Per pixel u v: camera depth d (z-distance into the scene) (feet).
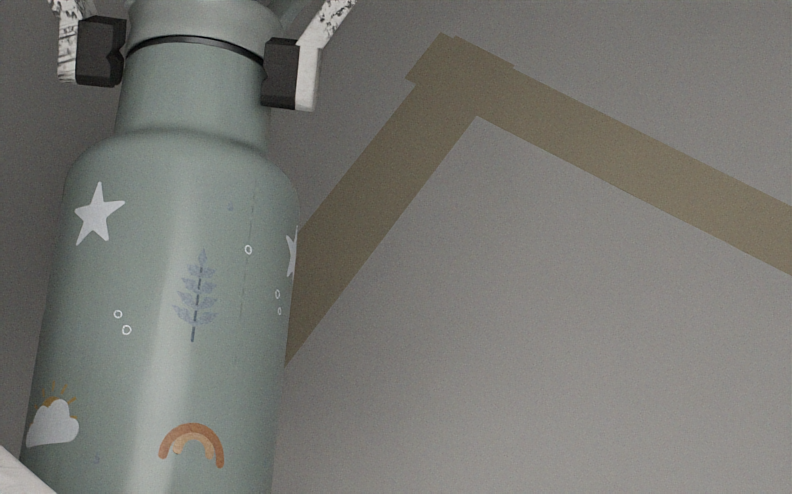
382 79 2.793
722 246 2.616
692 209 2.654
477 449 2.404
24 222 2.610
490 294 2.555
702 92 2.793
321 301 2.539
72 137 2.707
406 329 2.515
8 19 2.846
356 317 2.525
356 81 2.789
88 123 2.724
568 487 2.373
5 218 2.613
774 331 2.530
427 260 2.588
